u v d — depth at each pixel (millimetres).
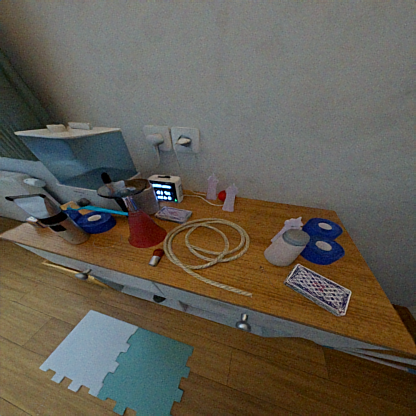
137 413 558
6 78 348
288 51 267
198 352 704
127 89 379
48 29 330
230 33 269
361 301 258
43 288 934
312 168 407
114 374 637
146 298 834
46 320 798
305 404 586
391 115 294
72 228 320
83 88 405
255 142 395
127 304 868
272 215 457
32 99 380
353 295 266
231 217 446
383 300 260
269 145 392
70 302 872
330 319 235
